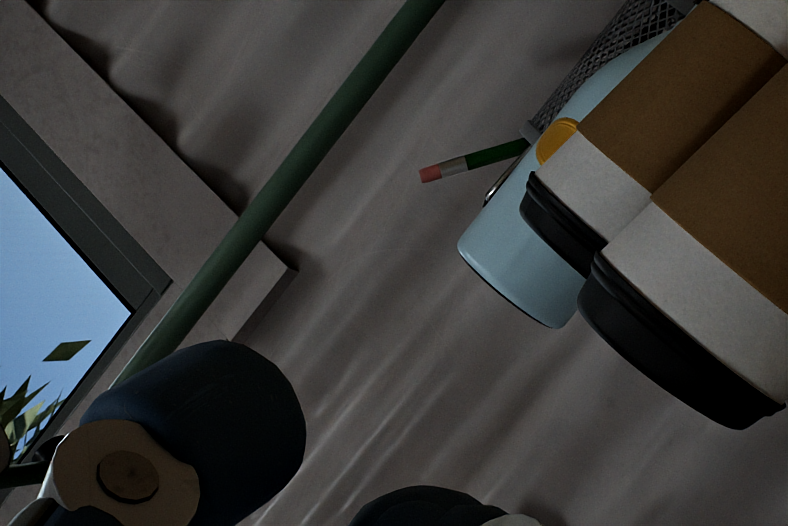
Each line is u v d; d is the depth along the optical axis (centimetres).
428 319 90.7
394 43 81.2
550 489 84.8
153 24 101.7
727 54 48.2
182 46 101.5
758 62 48.0
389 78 93.2
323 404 92.8
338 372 92.4
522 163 67.0
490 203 67.4
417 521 17.3
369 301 91.6
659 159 48.3
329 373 92.5
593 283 42.9
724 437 80.4
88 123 102.1
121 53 103.1
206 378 17.8
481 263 66.0
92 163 101.4
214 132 98.3
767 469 80.0
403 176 92.6
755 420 42.5
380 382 91.4
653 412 83.8
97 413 17.6
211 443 17.2
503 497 85.2
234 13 100.9
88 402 98.5
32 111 104.4
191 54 101.5
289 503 92.4
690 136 48.2
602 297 42.2
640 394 83.7
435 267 91.1
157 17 101.7
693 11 50.1
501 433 87.4
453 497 17.8
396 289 91.4
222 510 17.4
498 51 91.3
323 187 94.5
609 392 83.8
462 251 67.1
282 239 95.2
